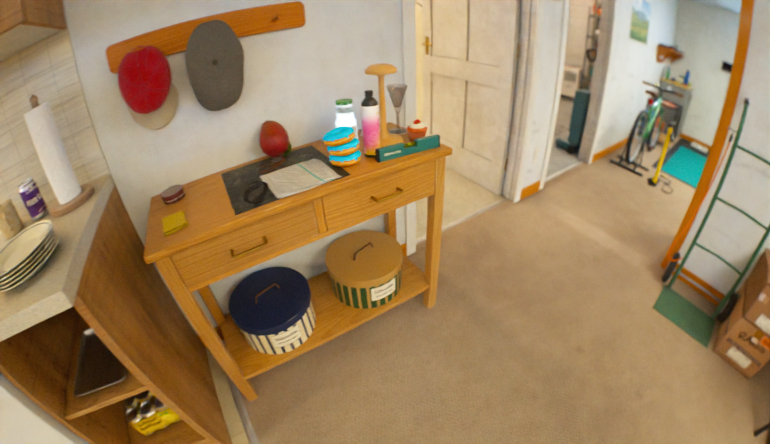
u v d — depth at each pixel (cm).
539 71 173.6
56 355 58.7
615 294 146.3
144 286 83.6
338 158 94.5
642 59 267.8
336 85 113.0
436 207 117.8
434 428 103.2
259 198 82.7
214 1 74.6
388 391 116.7
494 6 167.5
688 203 218.3
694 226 133.0
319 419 107.2
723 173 98.5
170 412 82.1
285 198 83.1
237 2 78.7
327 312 131.1
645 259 165.6
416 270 149.8
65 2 46.3
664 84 331.8
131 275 75.4
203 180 96.9
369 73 93.6
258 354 113.8
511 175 216.6
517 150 205.2
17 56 42.9
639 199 224.6
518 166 209.6
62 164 57.1
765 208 90.2
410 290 139.7
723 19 238.9
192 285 77.2
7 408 34.1
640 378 105.2
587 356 119.7
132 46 65.8
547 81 182.8
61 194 59.0
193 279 76.7
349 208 96.0
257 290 119.0
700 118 343.4
